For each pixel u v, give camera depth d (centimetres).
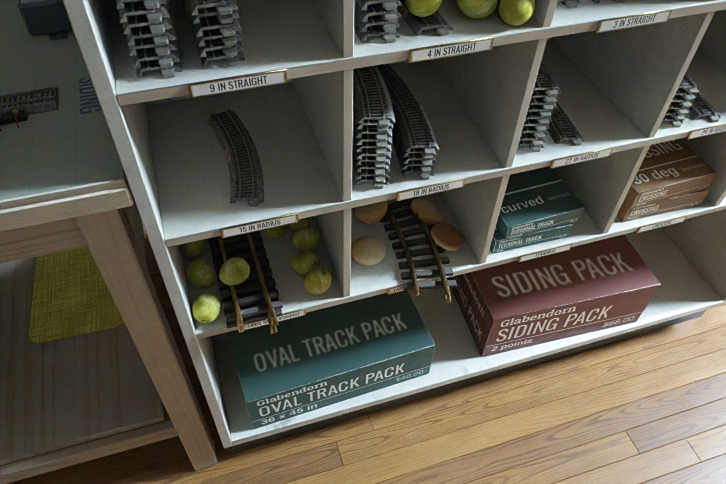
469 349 139.5
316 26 70.7
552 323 134.9
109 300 139.2
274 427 126.0
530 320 131.2
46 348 130.6
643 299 137.7
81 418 120.3
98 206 70.3
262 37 68.8
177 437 136.5
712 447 137.7
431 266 103.9
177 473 131.2
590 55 102.3
